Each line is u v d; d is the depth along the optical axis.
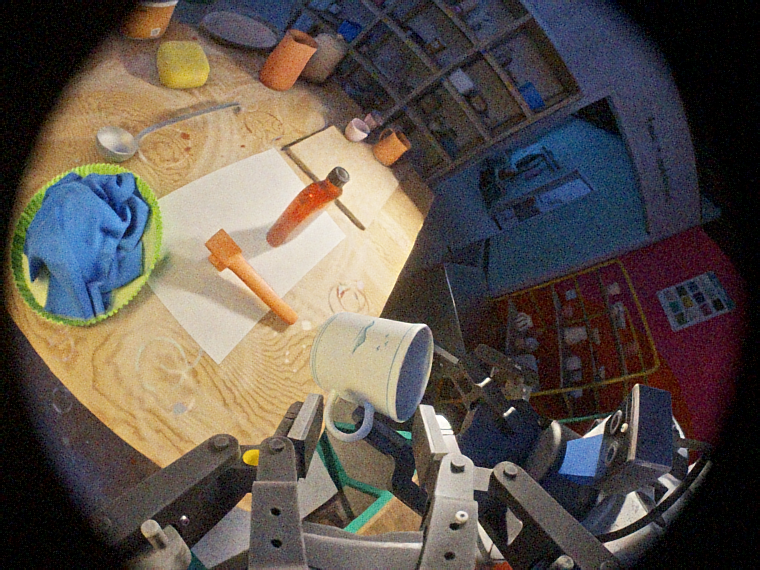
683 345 1.019
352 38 1.334
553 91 1.362
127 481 0.565
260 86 0.566
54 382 0.470
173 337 0.315
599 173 3.013
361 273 0.638
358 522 0.432
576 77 1.187
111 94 0.256
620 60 0.886
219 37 0.450
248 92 0.531
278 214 0.515
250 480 0.065
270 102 0.579
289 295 0.485
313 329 0.501
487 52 1.120
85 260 0.213
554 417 1.573
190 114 0.370
